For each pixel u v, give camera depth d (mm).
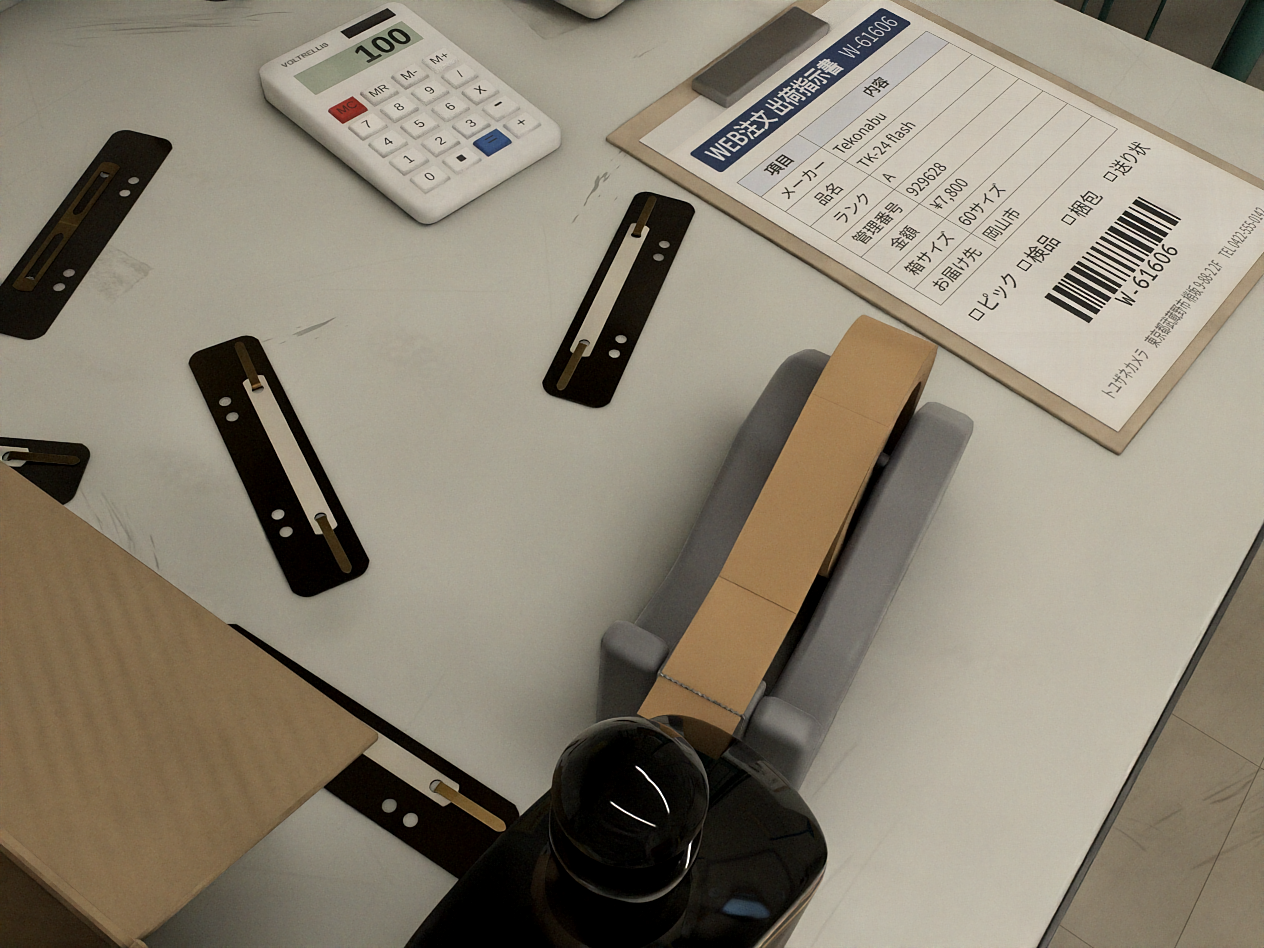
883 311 627
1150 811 1376
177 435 561
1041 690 509
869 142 696
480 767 478
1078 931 1296
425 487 552
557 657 507
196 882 336
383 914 445
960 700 504
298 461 554
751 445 479
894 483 469
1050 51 759
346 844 458
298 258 628
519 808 469
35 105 685
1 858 441
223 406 570
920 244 651
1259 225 672
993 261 646
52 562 411
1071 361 608
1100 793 484
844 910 453
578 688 499
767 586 429
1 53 710
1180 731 1434
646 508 551
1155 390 601
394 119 667
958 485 567
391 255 633
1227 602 539
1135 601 535
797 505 434
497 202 659
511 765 479
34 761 352
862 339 455
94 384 576
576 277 630
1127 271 647
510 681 499
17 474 438
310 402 576
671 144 687
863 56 741
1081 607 532
